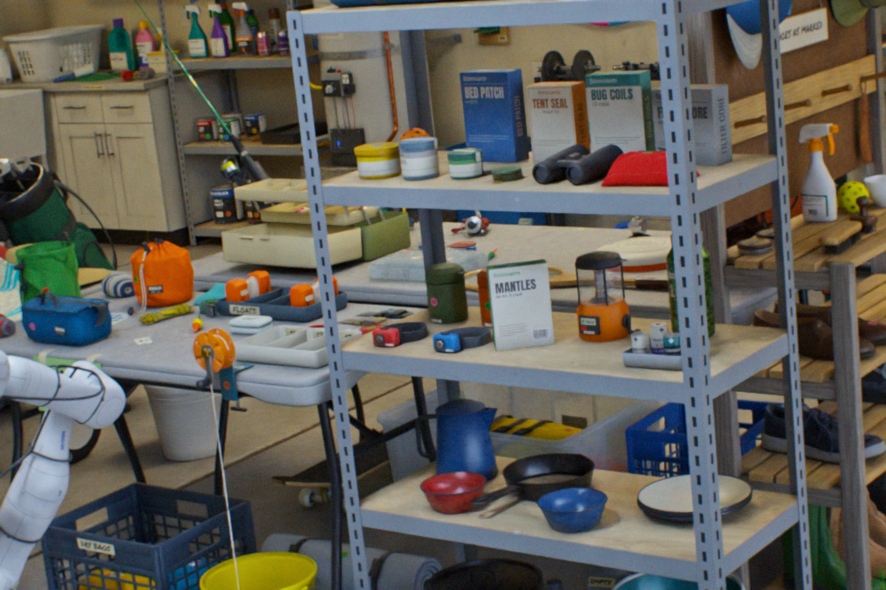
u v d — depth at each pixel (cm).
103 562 451.7
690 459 339.8
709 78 383.0
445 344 373.1
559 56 820.0
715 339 363.6
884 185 424.1
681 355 335.4
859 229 393.5
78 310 437.2
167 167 939.3
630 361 348.7
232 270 511.5
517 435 513.3
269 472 570.0
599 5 327.7
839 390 382.4
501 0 347.8
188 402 583.1
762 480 399.0
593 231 514.2
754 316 406.6
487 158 384.7
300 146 891.4
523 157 381.9
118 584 450.7
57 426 319.5
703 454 337.8
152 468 586.0
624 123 362.9
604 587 388.6
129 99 934.7
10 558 326.9
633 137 362.7
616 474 397.8
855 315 378.3
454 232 529.1
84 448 602.0
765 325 403.9
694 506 341.9
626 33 820.7
